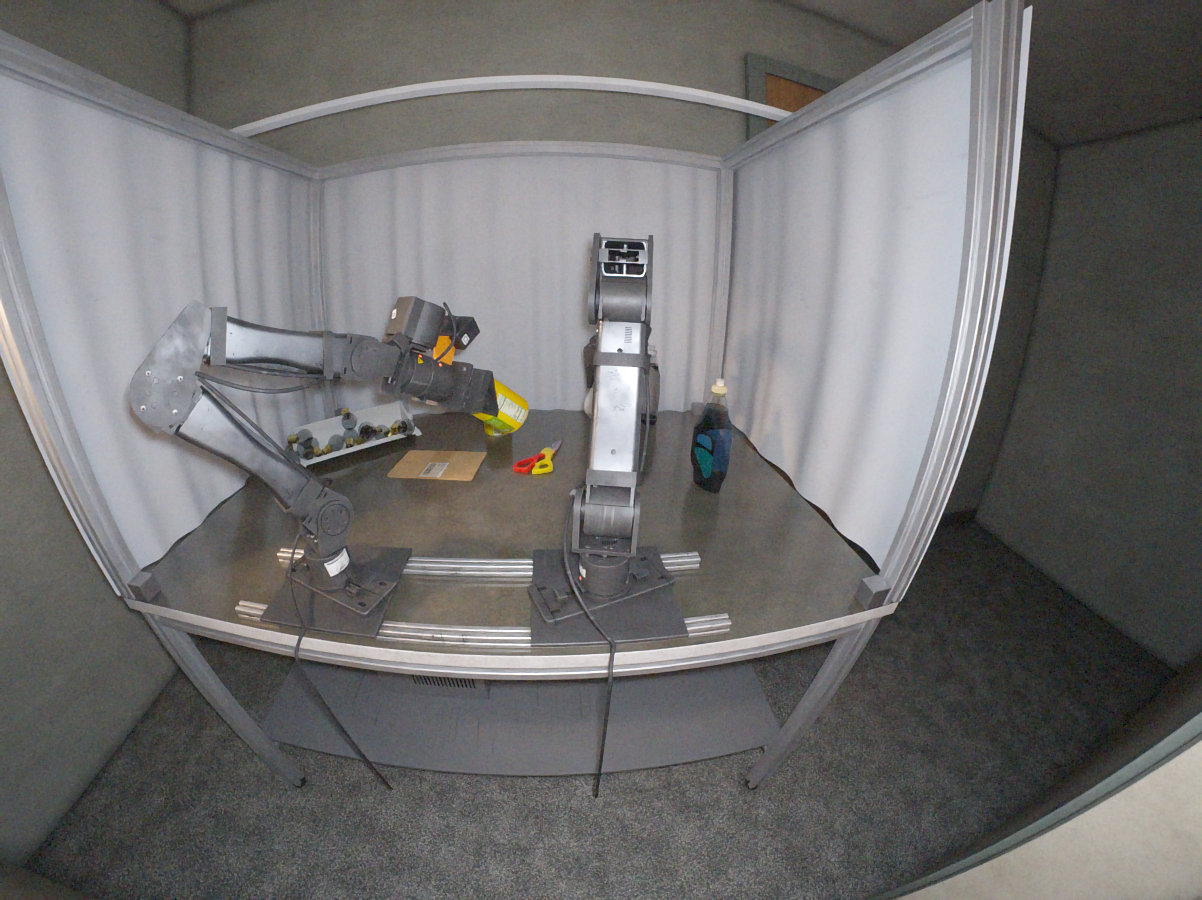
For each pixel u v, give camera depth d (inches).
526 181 41.03
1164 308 29.80
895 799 26.62
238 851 19.69
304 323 41.94
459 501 31.04
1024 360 60.37
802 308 31.89
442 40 34.13
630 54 37.35
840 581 22.28
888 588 19.24
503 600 21.43
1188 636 25.71
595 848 26.98
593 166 40.75
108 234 13.57
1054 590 49.57
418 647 17.73
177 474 22.00
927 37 10.44
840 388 27.44
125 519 17.09
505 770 27.79
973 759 27.64
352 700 31.95
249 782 26.19
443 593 21.55
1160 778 4.55
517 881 23.49
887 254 20.50
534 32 35.03
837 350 27.09
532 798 31.91
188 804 21.59
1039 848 7.12
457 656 17.70
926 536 17.78
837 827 25.67
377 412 42.47
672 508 30.95
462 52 35.34
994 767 25.83
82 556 24.58
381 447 40.37
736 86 39.63
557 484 34.15
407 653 17.50
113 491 16.20
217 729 30.33
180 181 18.02
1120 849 4.79
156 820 19.00
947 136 13.06
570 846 27.14
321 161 39.06
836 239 25.29
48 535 20.89
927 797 25.63
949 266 15.68
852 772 31.04
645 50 37.12
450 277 44.47
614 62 37.82
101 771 20.39
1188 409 27.98
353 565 20.44
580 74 38.38
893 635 49.27
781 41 36.13
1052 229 46.87
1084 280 42.75
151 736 26.12
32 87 7.11
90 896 11.47
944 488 16.58
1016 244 49.30
